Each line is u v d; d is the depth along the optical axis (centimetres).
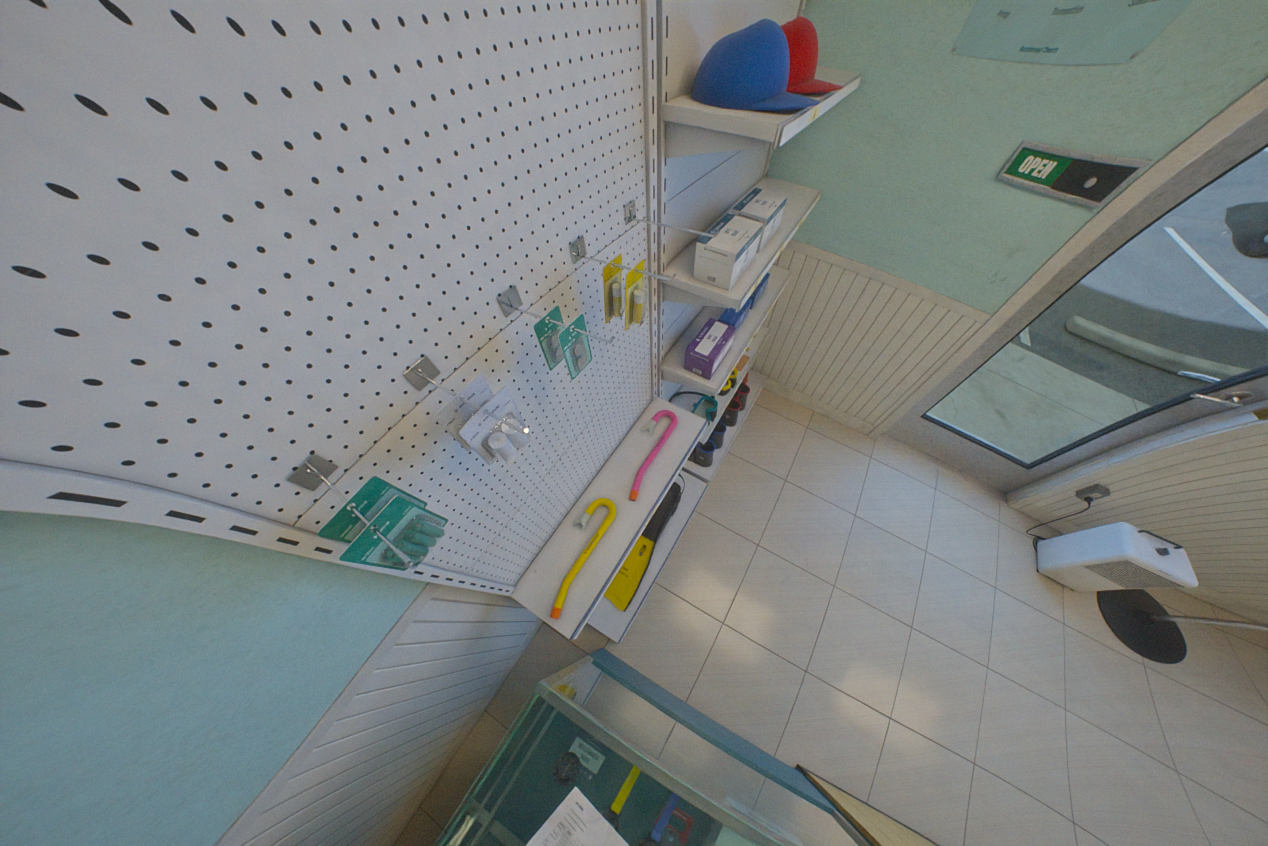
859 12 75.8
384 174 27.1
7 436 17.5
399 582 59.8
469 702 116.4
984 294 113.2
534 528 90.7
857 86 85.2
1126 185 74.6
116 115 16.1
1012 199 88.4
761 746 128.0
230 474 26.8
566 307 60.3
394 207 29.3
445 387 40.8
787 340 182.5
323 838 69.4
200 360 22.1
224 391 24.1
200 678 34.3
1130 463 123.1
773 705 135.5
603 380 86.9
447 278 38.0
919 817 113.3
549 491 88.7
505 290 46.5
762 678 140.7
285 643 42.8
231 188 19.7
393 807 96.2
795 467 193.2
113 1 15.5
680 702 123.1
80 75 15.4
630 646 147.1
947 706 132.7
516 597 93.8
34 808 29.1
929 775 120.2
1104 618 148.0
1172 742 123.5
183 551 28.8
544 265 50.7
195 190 18.6
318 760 57.6
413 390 41.0
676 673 141.8
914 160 95.1
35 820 29.6
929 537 172.2
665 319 104.2
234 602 34.7
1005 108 75.6
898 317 139.5
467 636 93.6
